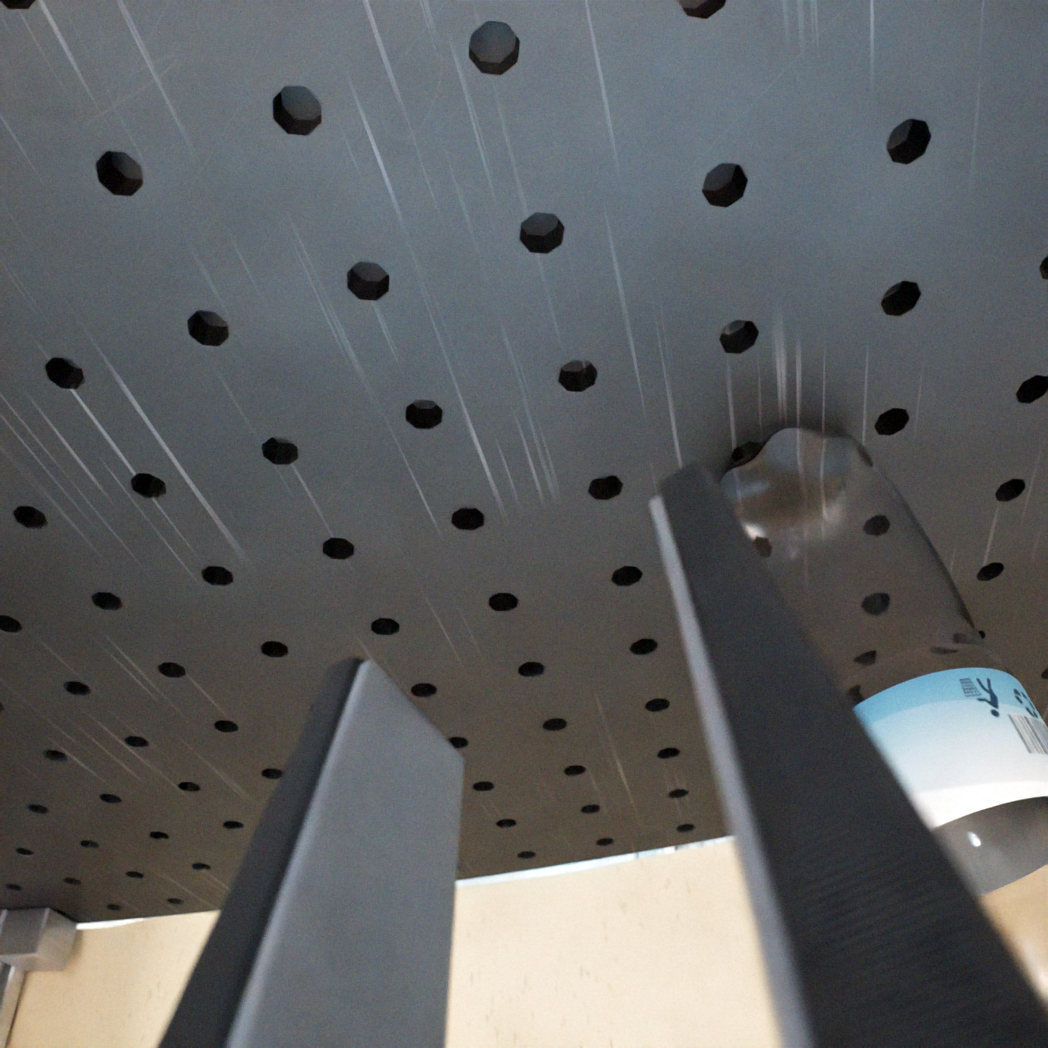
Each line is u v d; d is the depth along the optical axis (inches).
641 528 11.94
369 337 9.50
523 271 9.00
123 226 8.38
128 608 12.70
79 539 11.59
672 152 8.12
